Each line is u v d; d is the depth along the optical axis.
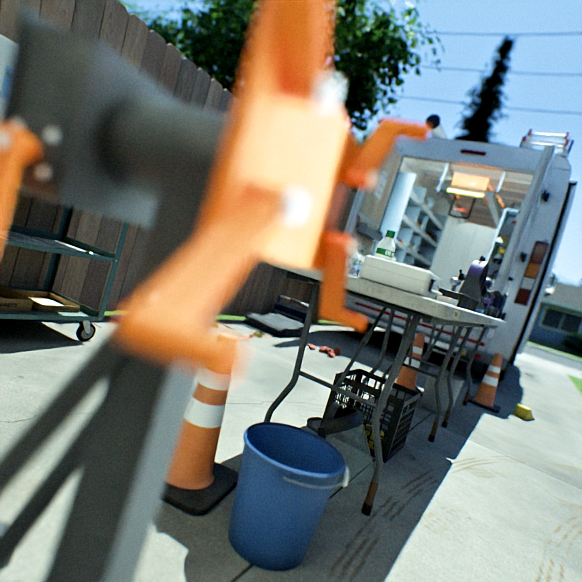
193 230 0.454
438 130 5.438
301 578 1.130
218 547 1.147
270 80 0.320
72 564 0.483
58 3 2.337
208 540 1.161
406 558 1.349
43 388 1.739
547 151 4.018
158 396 0.461
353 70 11.040
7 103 0.459
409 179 5.632
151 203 0.573
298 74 0.318
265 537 1.105
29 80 0.459
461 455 2.422
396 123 0.634
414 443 2.374
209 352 0.230
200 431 1.323
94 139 0.466
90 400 1.747
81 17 2.436
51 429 0.478
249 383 2.521
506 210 5.155
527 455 2.820
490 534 1.662
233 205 0.321
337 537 1.340
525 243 4.685
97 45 0.440
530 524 1.858
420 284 1.313
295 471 1.066
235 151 0.312
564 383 8.081
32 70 0.458
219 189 0.315
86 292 2.910
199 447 1.324
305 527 1.122
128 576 0.517
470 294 2.713
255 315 4.343
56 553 0.489
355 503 1.566
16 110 0.463
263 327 4.255
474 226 7.494
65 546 0.487
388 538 1.420
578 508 2.215
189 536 1.155
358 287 1.366
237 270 0.291
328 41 9.895
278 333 4.183
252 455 1.122
